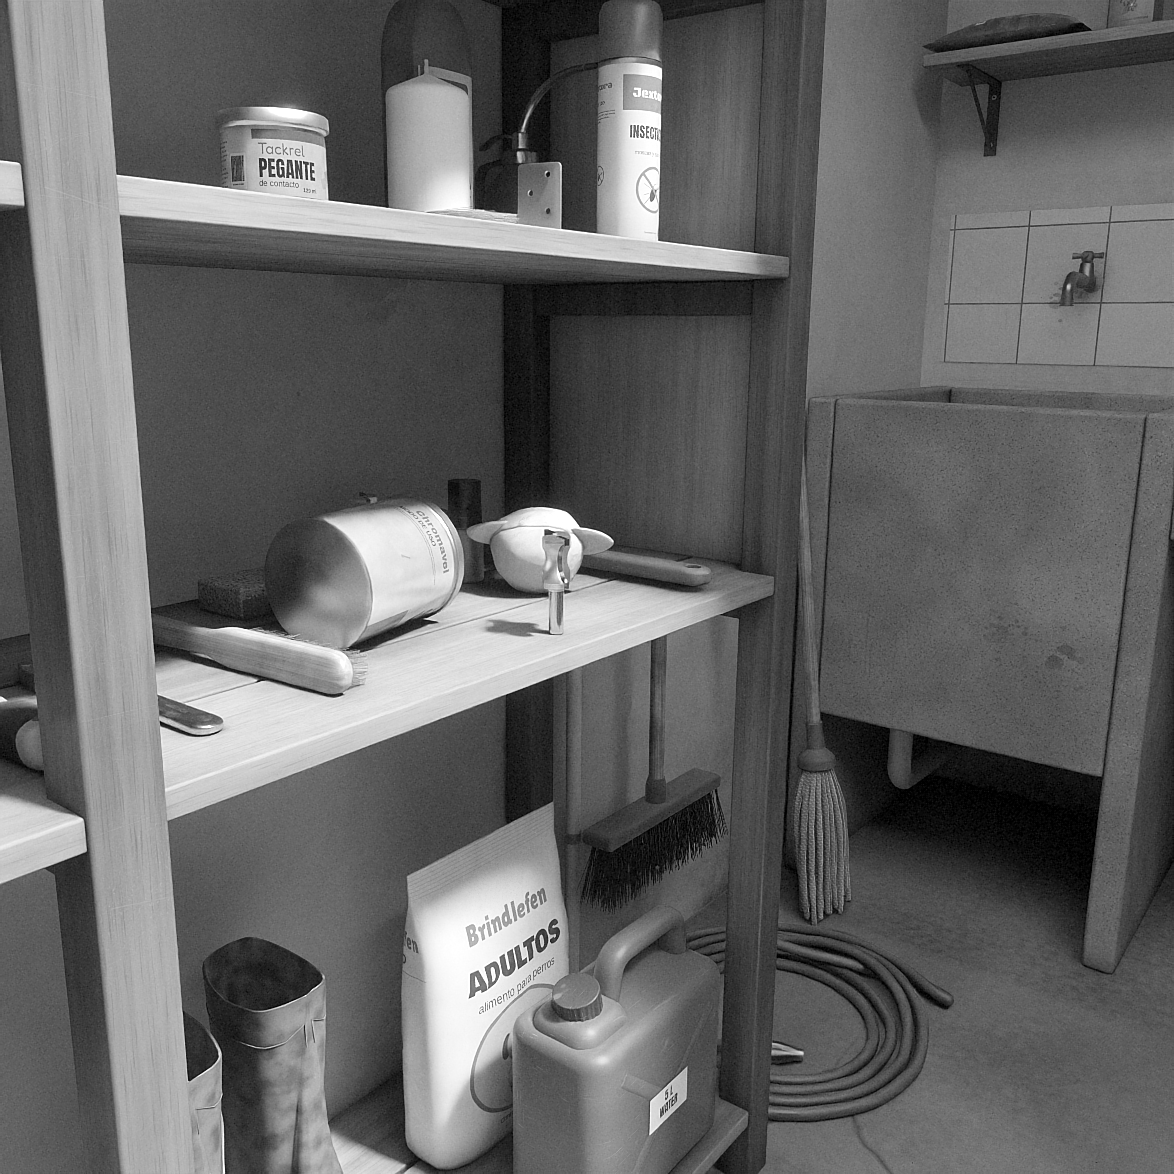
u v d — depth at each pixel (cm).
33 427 53.2
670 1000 114.5
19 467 54.7
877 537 185.4
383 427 119.2
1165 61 201.5
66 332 52.2
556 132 125.9
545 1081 108.2
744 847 122.4
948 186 228.6
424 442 124.4
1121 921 172.6
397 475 121.8
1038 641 171.9
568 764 150.2
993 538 173.5
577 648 88.8
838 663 193.8
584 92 122.7
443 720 133.4
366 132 111.9
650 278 111.4
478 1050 117.1
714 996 120.1
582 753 157.6
